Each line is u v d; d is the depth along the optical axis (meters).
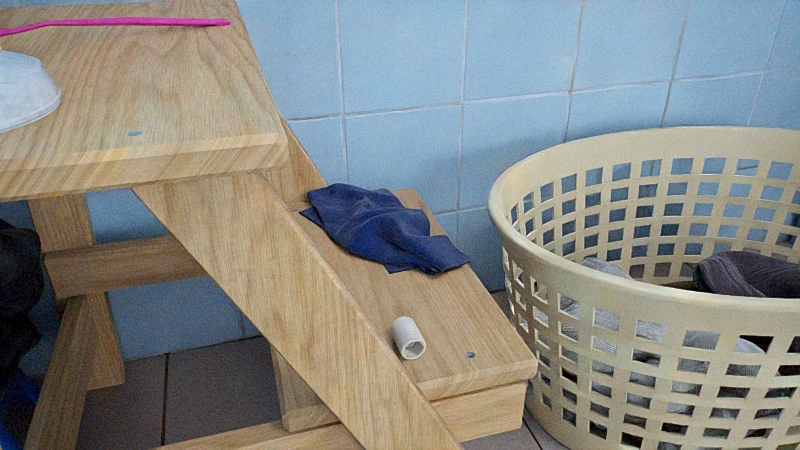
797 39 0.878
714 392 0.556
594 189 0.811
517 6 0.736
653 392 0.572
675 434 0.601
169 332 0.812
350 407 0.419
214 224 0.328
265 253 0.345
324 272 0.362
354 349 0.396
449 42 0.733
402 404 0.432
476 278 0.582
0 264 0.541
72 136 0.297
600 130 0.855
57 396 0.564
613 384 0.585
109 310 0.729
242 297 0.354
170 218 0.319
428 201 0.830
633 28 0.795
